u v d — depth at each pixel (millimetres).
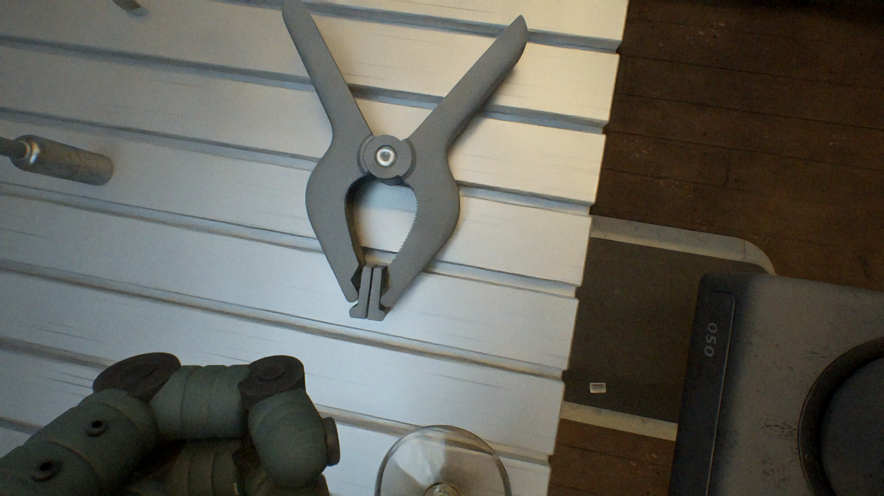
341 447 282
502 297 279
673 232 812
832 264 977
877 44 994
